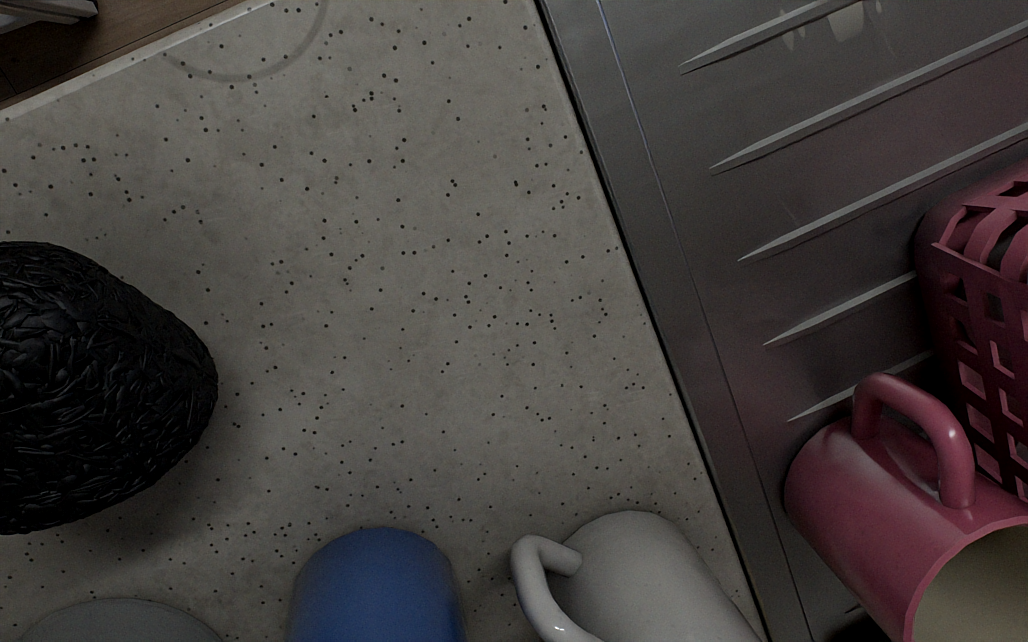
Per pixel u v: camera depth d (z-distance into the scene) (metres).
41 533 0.272
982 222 0.263
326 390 0.276
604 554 0.290
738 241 0.291
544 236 0.273
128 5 0.962
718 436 0.314
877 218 0.300
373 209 0.258
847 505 0.287
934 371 0.328
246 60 0.237
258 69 0.238
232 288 0.258
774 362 0.311
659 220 0.279
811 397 0.320
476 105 0.254
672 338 0.296
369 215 0.259
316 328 0.268
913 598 0.246
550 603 0.242
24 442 0.184
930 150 0.295
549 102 0.258
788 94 0.277
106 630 0.289
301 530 0.291
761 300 0.301
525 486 0.304
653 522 0.307
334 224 0.258
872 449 0.297
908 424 0.335
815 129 0.280
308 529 0.292
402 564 0.273
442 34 0.245
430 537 0.303
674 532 0.306
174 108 0.237
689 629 0.244
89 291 0.192
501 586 0.317
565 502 0.310
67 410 0.187
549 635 0.237
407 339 0.275
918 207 0.302
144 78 0.233
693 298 0.292
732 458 0.319
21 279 0.181
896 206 0.300
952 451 0.246
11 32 0.947
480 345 0.281
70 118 0.232
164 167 0.242
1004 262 0.245
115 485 0.202
